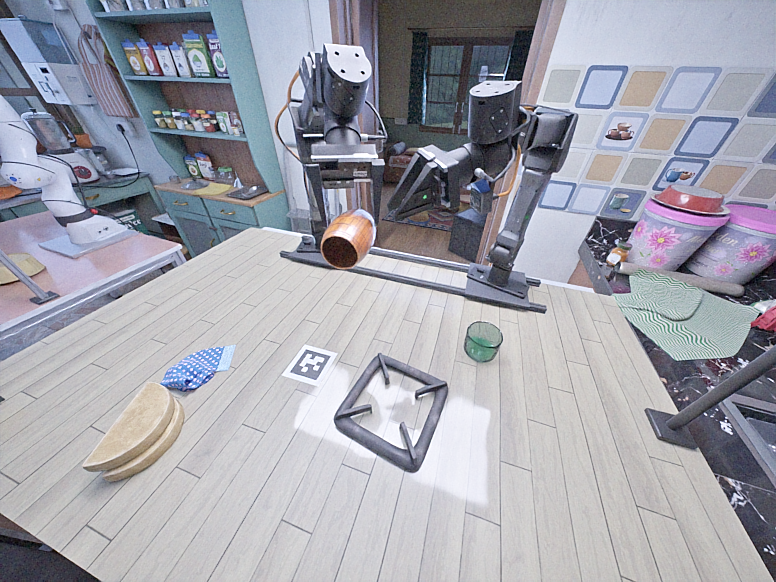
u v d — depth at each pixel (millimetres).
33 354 590
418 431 485
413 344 650
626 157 1185
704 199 1017
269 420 491
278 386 548
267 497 399
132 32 1561
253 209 1689
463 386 562
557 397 549
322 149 387
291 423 488
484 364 609
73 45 1797
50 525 366
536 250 1567
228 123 1590
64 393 520
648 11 940
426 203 425
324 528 374
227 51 1307
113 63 1615
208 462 434
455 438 477
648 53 995
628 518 393
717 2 883
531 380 579
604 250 1352
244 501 395
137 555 346
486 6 3633
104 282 1114
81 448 444
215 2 1208
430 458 449
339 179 430
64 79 1808
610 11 968
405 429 461
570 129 546
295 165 1770
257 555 350
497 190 1571
